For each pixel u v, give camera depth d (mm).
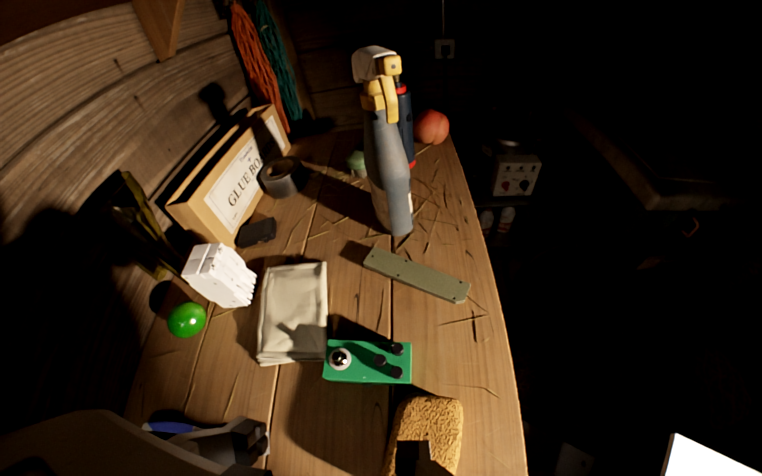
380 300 328
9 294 114
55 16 101
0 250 106
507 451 202
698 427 583
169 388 265
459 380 256
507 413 226
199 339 312
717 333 798
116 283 275
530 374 950
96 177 240
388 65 182
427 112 494
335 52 919
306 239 407
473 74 988
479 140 1273
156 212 362
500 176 908
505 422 220
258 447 93
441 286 319
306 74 991
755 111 493
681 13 513
